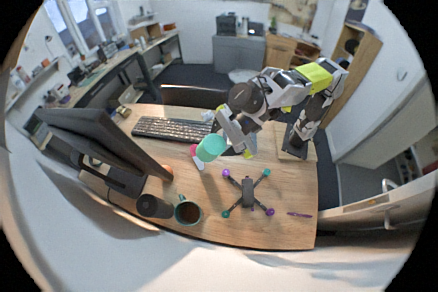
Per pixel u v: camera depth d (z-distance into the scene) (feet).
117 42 4.266
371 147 2.846
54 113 0.501
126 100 5.146
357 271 0.286
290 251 1.210
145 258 0.476
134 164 1.008
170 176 1.249
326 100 0.995
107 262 0.287
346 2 1.671
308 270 0.524
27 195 0.247
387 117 1.647
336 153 4.036
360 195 3.244
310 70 0.759
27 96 1.444
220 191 1.603
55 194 0.546
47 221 0.243
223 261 0.751
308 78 0.735
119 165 0.897
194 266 0.566
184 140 1.935
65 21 1.622
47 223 0.233
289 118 5.379
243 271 0.587
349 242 1.275
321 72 0.722
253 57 5.877
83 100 2.612
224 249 1.148
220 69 7.029
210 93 2.221
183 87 2.272
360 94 2.693
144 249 0.589
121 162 0.901
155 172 1.043
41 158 1.165
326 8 2.833
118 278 0.230
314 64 0.773
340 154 3.730
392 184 0.586
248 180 1.534
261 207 1.427
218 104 2.365
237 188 1.612
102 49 3.254
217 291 0.331
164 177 1.167
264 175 1.618
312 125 1.320
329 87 0.870
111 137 0.518
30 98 1.570
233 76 4.348
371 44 1.412
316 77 0.718
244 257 0.921
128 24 4.241
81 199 0.892
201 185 1.651
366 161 3.529
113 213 1.107
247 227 1.353
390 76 1.299
